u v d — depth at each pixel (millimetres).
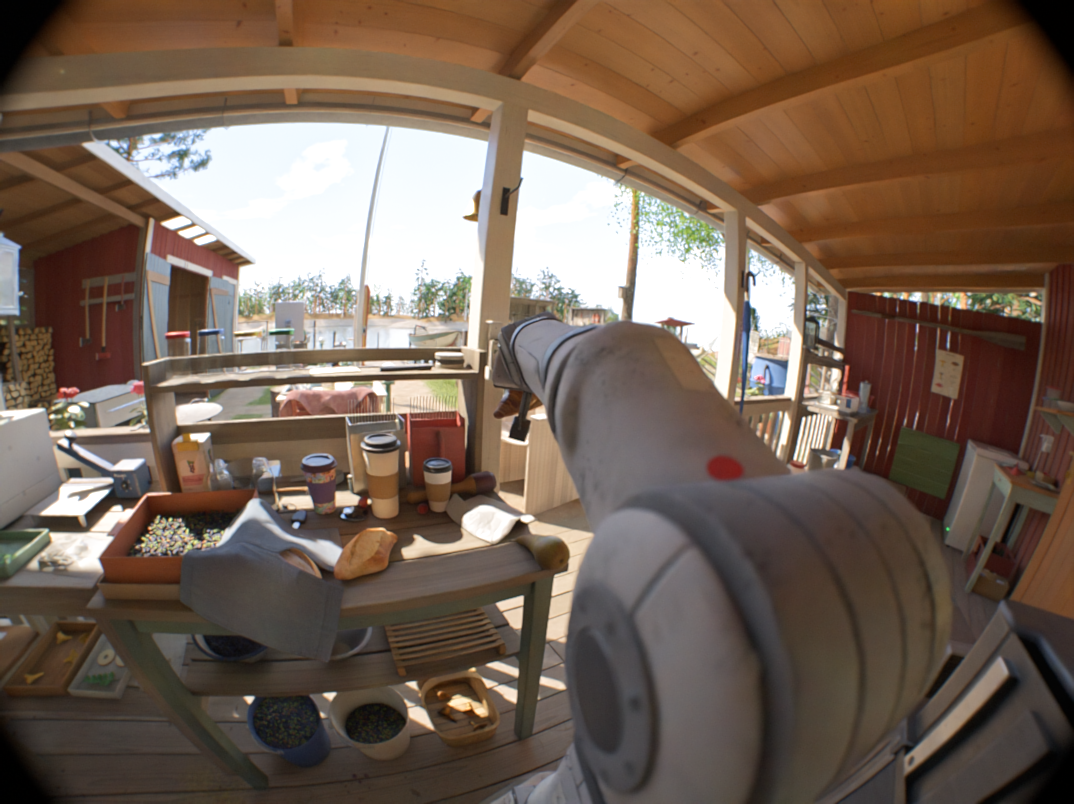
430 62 703
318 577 438
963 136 464
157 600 284
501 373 516
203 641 425
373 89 701
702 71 793
